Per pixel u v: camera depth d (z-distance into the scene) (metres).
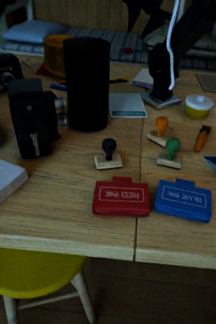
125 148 0.607
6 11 2.333
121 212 0.443
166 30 2.424
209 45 2.220
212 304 1.072
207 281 1.146
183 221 0.453
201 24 0.547
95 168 0.543
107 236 0.417
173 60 0.669
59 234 0.413
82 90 0.570
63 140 0.612
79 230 0.422
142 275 1.145
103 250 0.410
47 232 0.415
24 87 0.481
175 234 0.430
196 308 1.055
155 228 0.437
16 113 0.476
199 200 0.467
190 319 1.021
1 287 0.624
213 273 1.178
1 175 0.470
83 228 0.426
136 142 0.629
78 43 0.595
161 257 0.412
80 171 0.533
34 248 0.419
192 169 0.566
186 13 0.564
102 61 0.546
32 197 0.469
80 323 0.980
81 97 0.581
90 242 0.406
